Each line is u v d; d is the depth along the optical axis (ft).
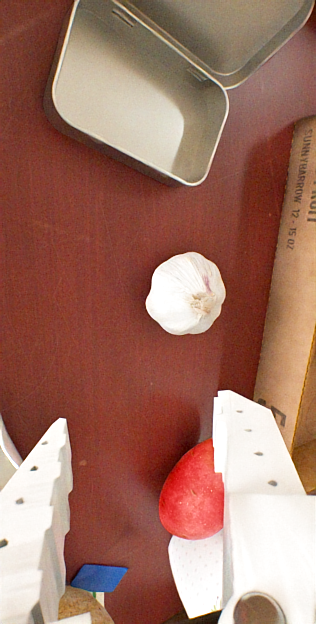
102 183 0.616
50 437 0.309
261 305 0.913
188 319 0.641
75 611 0.707
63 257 0.619
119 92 0.585
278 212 0.848
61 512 0.269
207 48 0.594
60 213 0.595
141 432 0.831
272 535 0.167
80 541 0.835
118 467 0.827
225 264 0.811
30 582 0.181
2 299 0.588
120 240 0.664
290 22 0.541
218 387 0.921
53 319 0.643
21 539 0.207
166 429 0.870
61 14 0.515
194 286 0.624
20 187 0.553
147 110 0.617
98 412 0.752
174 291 0.625
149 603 1.049
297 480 0.239
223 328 0.867
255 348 0.950
